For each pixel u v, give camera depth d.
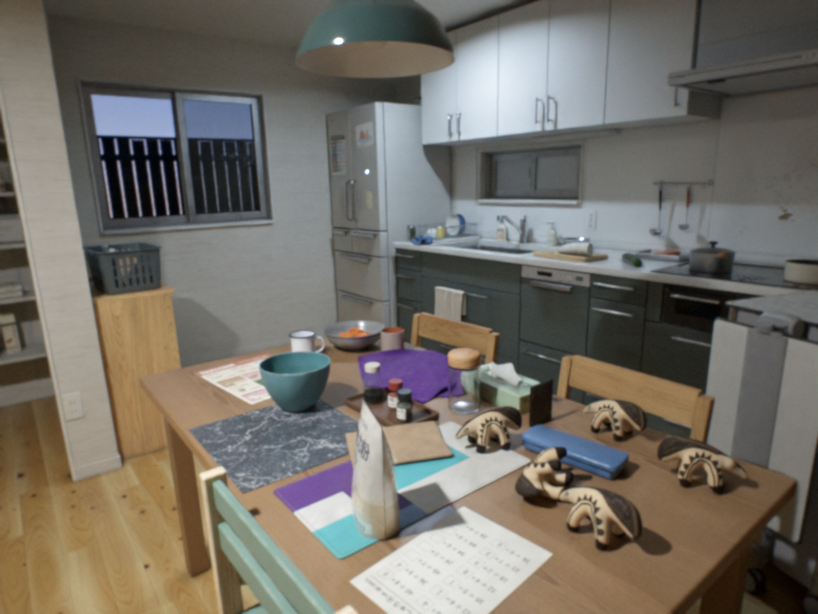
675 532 0.856
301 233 4.253
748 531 0.855
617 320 2.566
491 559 0.805
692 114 2.444
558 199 3.511
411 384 1.505
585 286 2.688
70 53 3.114
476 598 0.730
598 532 0.813
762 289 2.024
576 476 1.028
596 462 1.017
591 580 0.758
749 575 1.616
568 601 0.721
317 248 4.365
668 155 2.845
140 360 2.503
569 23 2.799
